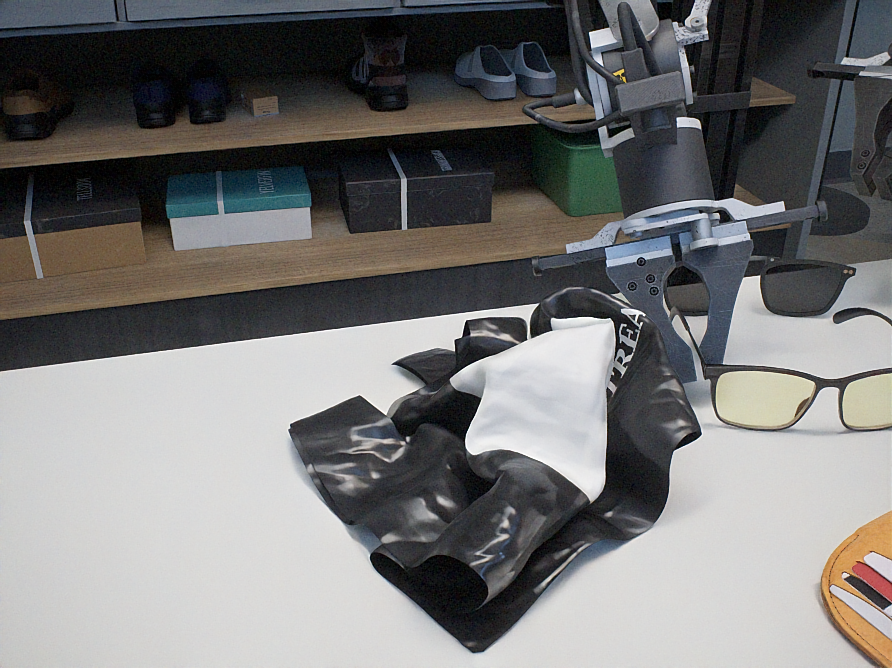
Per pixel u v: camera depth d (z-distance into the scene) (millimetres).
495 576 393
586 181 2173
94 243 1933
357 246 2071
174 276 1939
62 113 1951
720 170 934
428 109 2023
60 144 1816
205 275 1943
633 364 514
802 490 506
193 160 2338
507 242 2092
